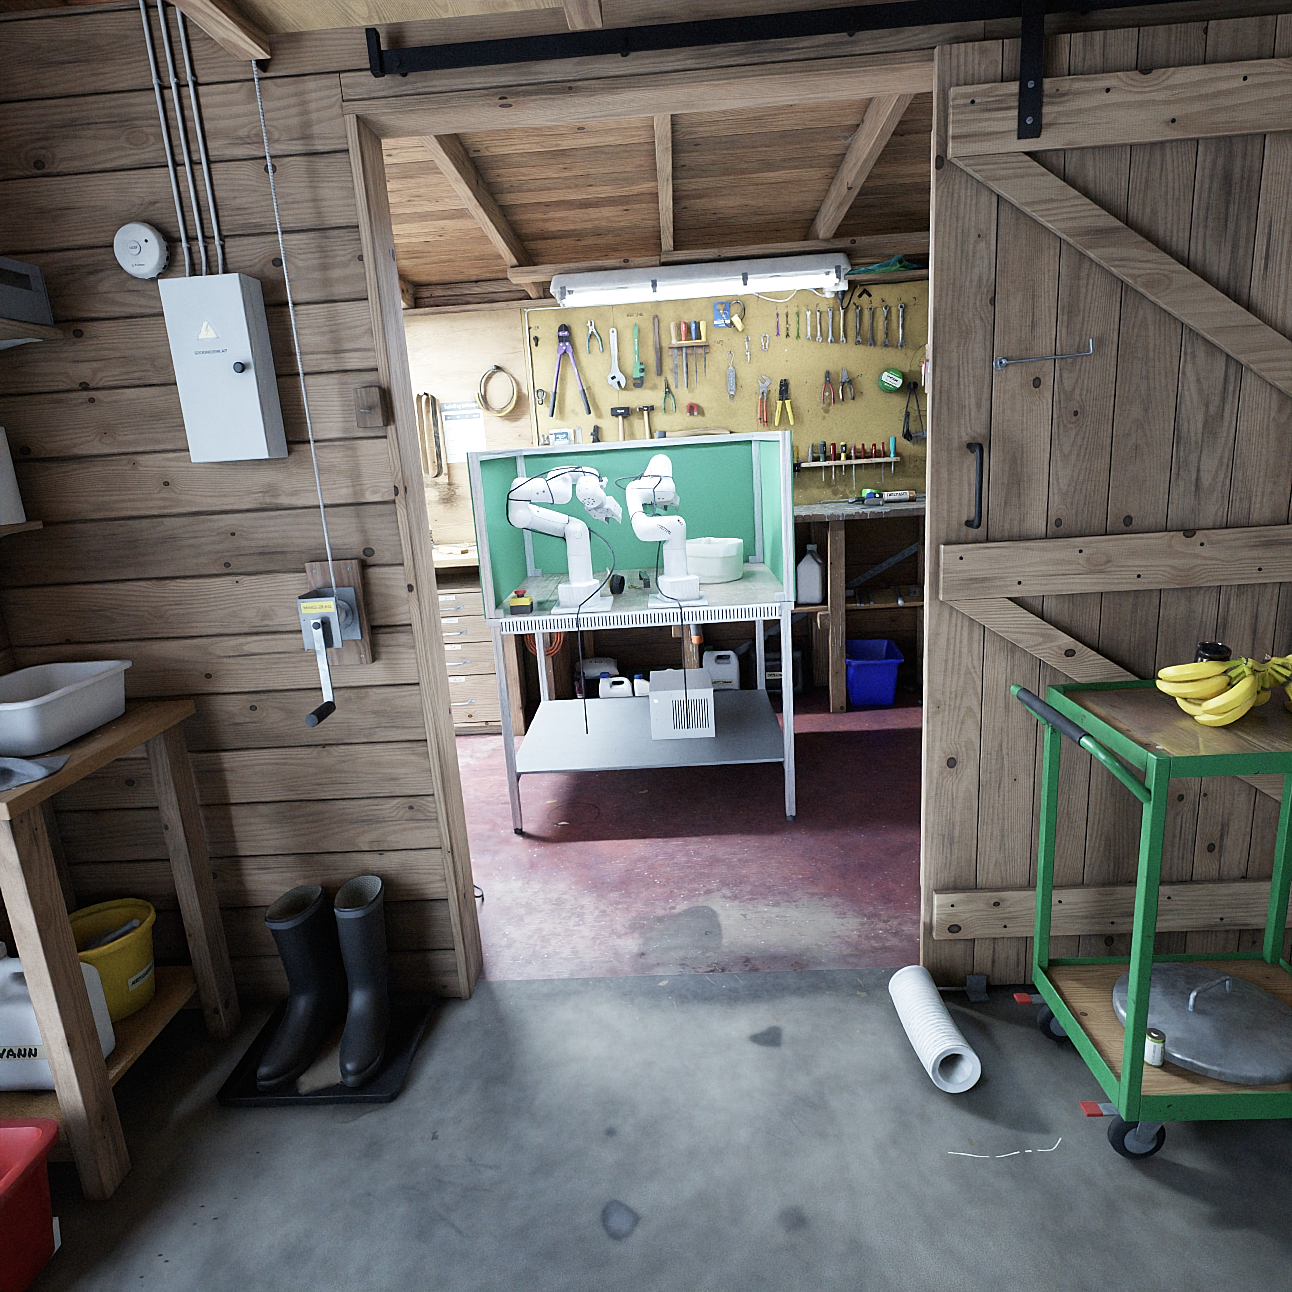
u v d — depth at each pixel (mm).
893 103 2296
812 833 2870
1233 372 1673
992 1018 1934
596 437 4239
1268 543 1729
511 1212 1525
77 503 1863
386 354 1758
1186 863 1928
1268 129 1551
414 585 1873
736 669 4337
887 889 2496
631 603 2916
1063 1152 1573
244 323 1669
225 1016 2031
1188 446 1710
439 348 4187
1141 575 1754
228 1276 1440
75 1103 1555
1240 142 1577
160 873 2077
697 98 1687
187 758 1934
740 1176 1567
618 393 4311
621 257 3970
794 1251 1418
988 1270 1365
